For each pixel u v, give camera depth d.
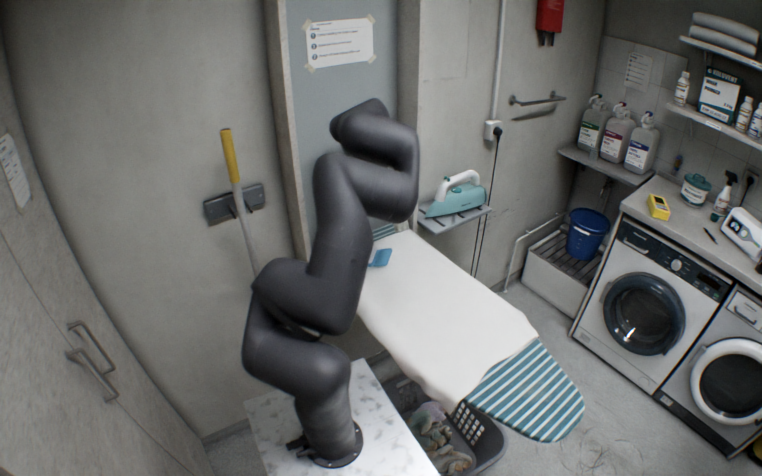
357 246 0.499
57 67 0.546
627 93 1.723
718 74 1.128
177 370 1.131
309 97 0.973
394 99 1.142
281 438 0.672
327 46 0.923
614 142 1.734
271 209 1.085
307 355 0.490
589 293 1.744
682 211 1.367
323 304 0.486
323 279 0.490
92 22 0.551
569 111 1.834
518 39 1.342
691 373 1.270
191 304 1.059
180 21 0.680
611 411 1.514
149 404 0.901
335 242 0.492
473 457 1.401
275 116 0.936
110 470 0.453
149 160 0.795
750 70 1.071
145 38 0.650
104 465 0.443
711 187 1.328
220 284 1.094
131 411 0.724
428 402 1.557
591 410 1.538
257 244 1.112
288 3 0.801
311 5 0.837
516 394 0.756
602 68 1.793
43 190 0.621
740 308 1.038
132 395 0.791
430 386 0.797
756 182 1.205
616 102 1.805
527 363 0.826
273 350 0.499
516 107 1.539
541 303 2.192
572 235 2.070
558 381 0.775
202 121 0.837
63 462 0.325
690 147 1.509
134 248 0.867
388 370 1.817
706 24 1.041
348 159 0.557
